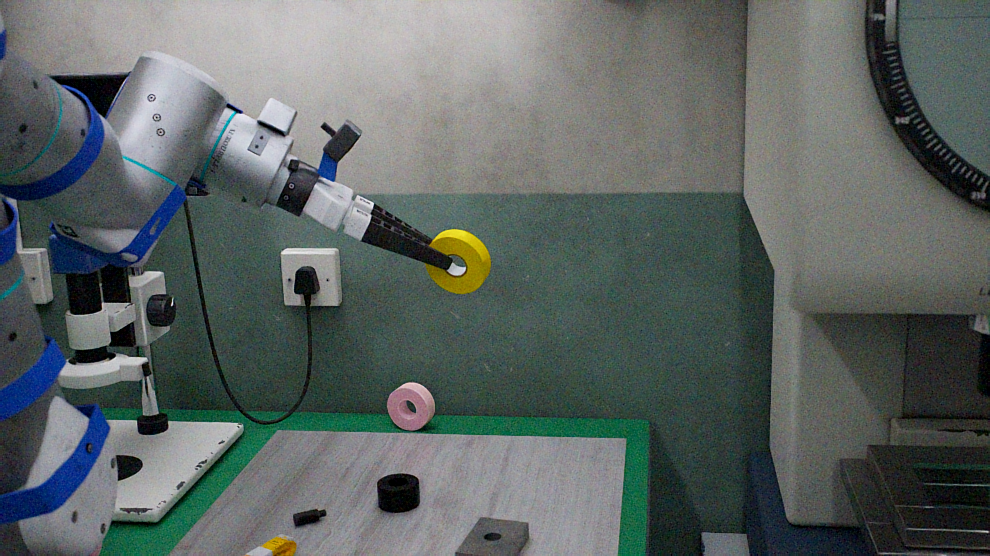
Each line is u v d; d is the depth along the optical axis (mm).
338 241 1697
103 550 1327
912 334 1302
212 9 1636
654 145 1597
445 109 1625
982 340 1122
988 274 949
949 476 1219
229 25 1638
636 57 1570
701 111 1576
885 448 1261
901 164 947
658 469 1717
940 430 1282
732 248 1618
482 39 1593
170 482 1454
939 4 927
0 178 961
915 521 1086
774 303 1554
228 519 1395
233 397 1673
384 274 1700
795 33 960
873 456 1240
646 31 1559
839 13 944
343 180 1672
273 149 1236
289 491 1470
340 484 1487
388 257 1692
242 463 1568
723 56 1554
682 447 1703
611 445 1589
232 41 1643
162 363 1788
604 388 1697
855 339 1323
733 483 1706
